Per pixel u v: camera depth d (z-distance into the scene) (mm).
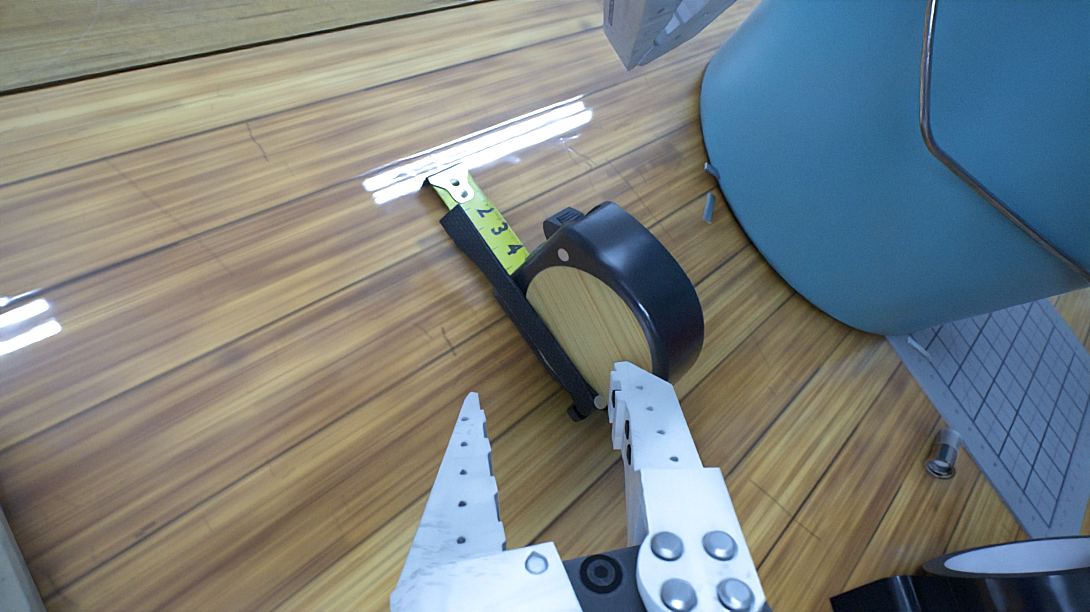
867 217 283
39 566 156
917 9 237
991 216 252
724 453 275
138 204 200
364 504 197
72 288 182
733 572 109
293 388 201
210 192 212
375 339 220
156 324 189
